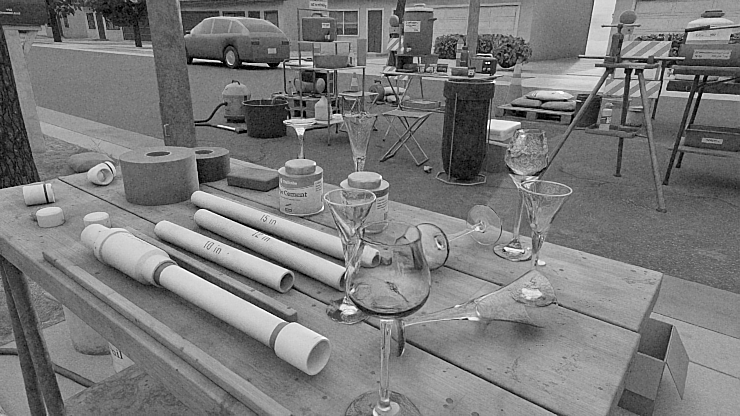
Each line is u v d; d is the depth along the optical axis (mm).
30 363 920
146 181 809
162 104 2544
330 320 501
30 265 637
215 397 396
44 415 987
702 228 2813
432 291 561
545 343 470
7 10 3830
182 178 835
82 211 793
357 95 5246
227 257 593
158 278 530
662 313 1945
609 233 2721
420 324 497
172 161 814
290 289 561
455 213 2990
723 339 1784
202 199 796
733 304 2029
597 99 5723
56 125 5487
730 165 4185
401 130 5554
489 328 492
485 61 4472
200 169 942
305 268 579
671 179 3762
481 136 3482
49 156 4168
